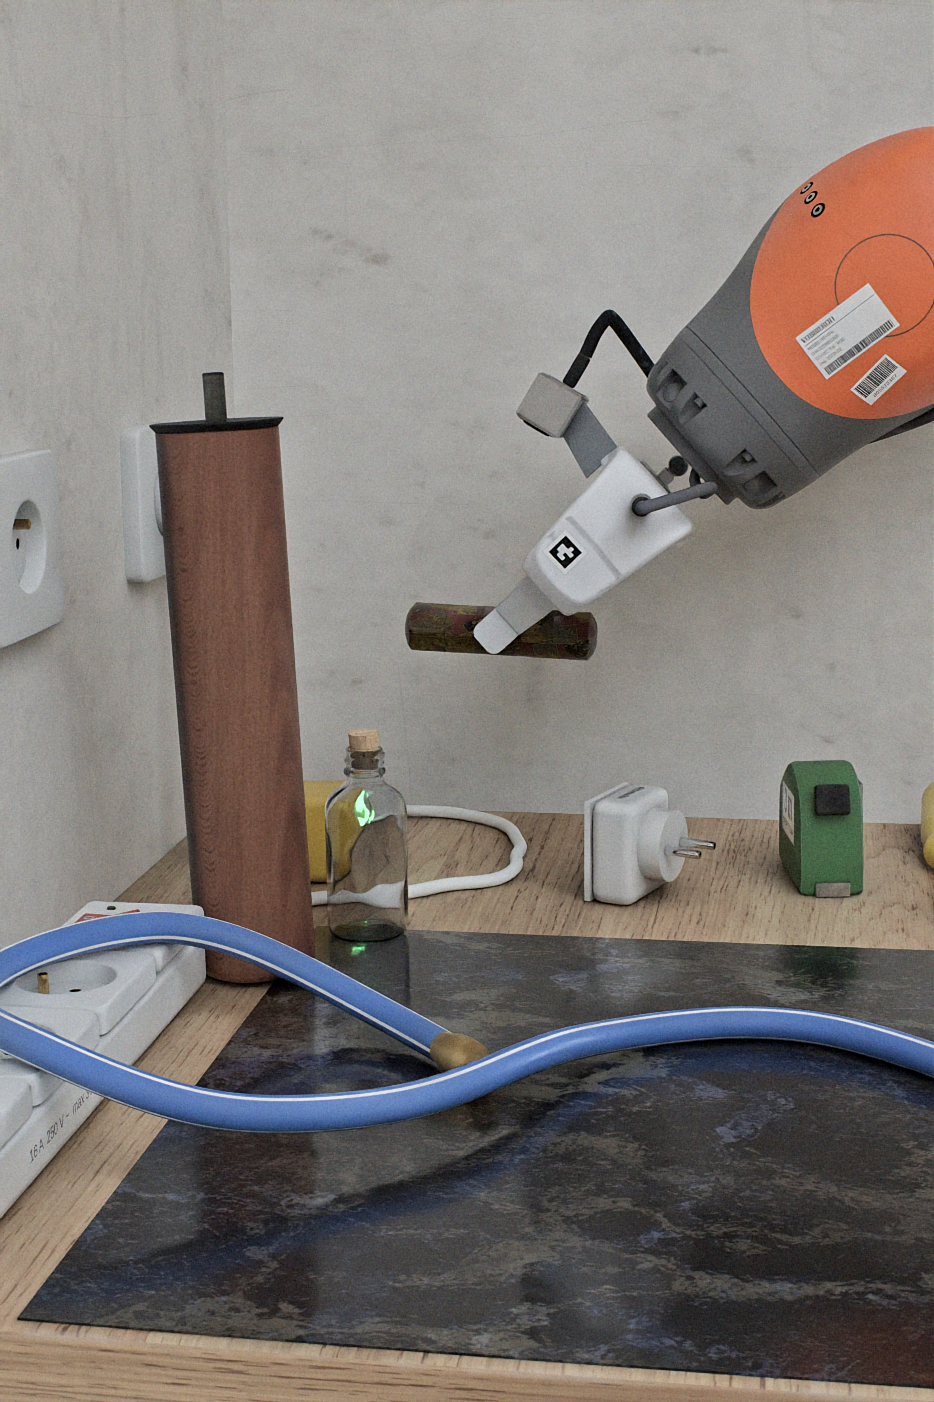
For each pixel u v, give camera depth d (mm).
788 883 1069
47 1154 723
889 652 1226
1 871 908
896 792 1242
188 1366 609
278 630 899
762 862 1108
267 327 1250
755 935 985
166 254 1122
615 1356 596
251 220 1238
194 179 1170
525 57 1192
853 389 981
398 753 1290
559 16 1184
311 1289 639
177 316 1145
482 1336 609
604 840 1028
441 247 1222
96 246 1011
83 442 1000
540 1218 686
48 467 925
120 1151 746
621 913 1022
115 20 1030
